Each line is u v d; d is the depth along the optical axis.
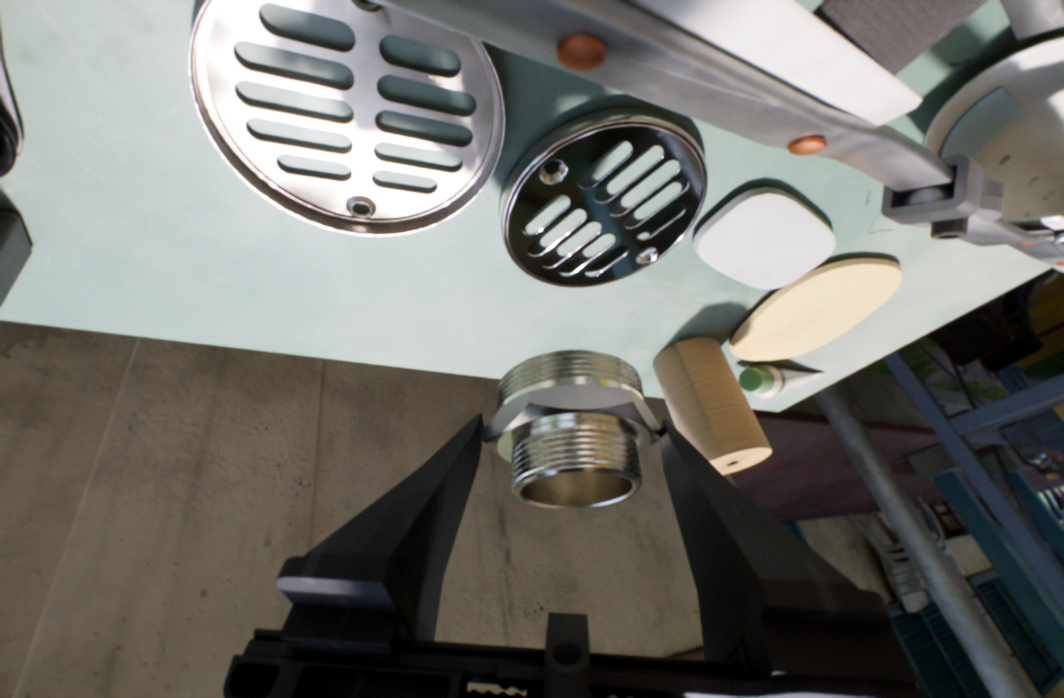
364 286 0.258
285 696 0.112
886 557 4.904
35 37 0.142
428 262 0.252
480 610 0.818
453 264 0.257
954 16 0.085
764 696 0.099
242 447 0.766
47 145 0.167
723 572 0.125
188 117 0.169
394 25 0.154
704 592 0.140
